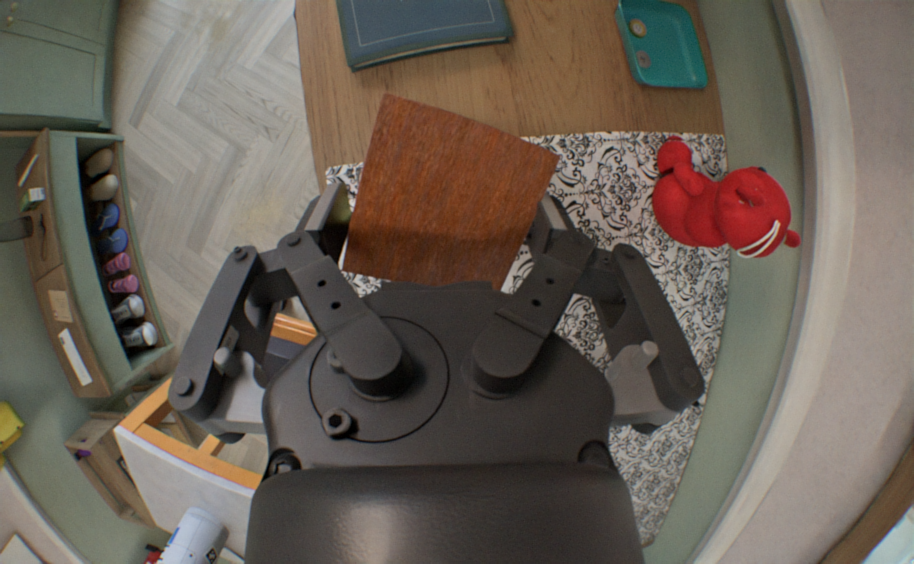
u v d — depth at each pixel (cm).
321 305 7.2
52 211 48.1
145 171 88.7
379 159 10.1
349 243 11.5
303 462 5.2
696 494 43.2
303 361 6.8
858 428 14.3
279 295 10.1
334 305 7.4
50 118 42.0
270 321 9.9
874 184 11.7
